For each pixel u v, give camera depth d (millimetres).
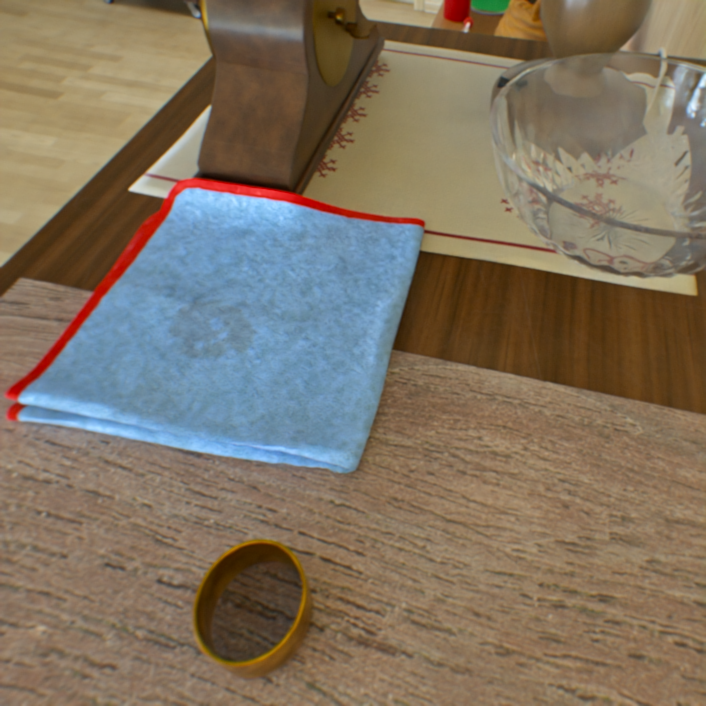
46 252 397
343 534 276
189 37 3338
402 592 260
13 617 254
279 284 374
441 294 382
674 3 926
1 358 338
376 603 257
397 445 307
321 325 350
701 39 737
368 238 405
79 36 3286
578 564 271
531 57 606
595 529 281
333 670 241
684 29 830
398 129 511
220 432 300
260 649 245
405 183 459
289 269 383
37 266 388
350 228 411
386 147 492
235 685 238
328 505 285
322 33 420
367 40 540
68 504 283
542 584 264
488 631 252
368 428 303
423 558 270
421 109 533
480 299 380
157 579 262
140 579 262
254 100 421
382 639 248
